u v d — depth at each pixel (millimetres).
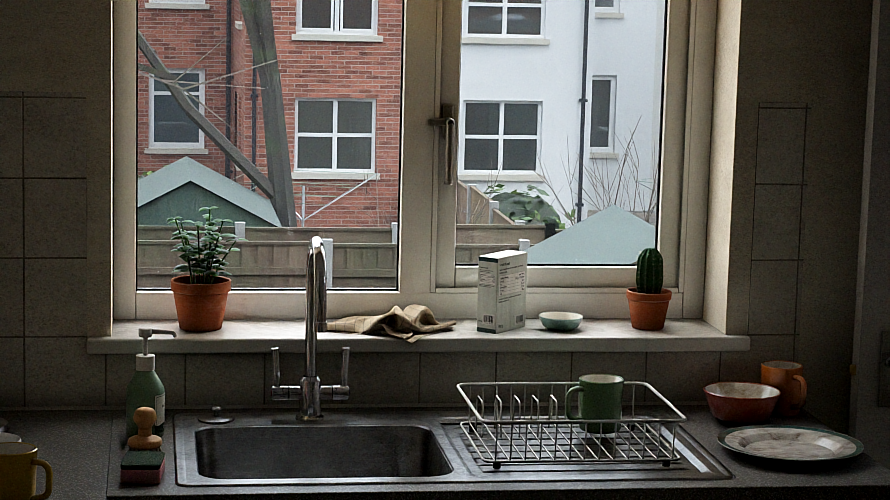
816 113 3913
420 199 3991
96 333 3778
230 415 3732
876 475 3452
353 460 3716
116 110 3878
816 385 3999
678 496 3340
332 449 3709
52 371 3770
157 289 3968
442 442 3592
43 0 3671
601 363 3921
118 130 3885
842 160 3935
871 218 3830
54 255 3738
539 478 3358
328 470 3711
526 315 4058
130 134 3889
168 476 3328
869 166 3819
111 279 3814
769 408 3766
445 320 4025
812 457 3544
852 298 3982
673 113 4050
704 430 3744
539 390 3911
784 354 3972
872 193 3823
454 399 3889
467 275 4039
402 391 3872
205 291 3813
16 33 3674
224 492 3239
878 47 3781
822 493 3376
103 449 3494
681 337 3915
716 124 4021
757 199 3916
